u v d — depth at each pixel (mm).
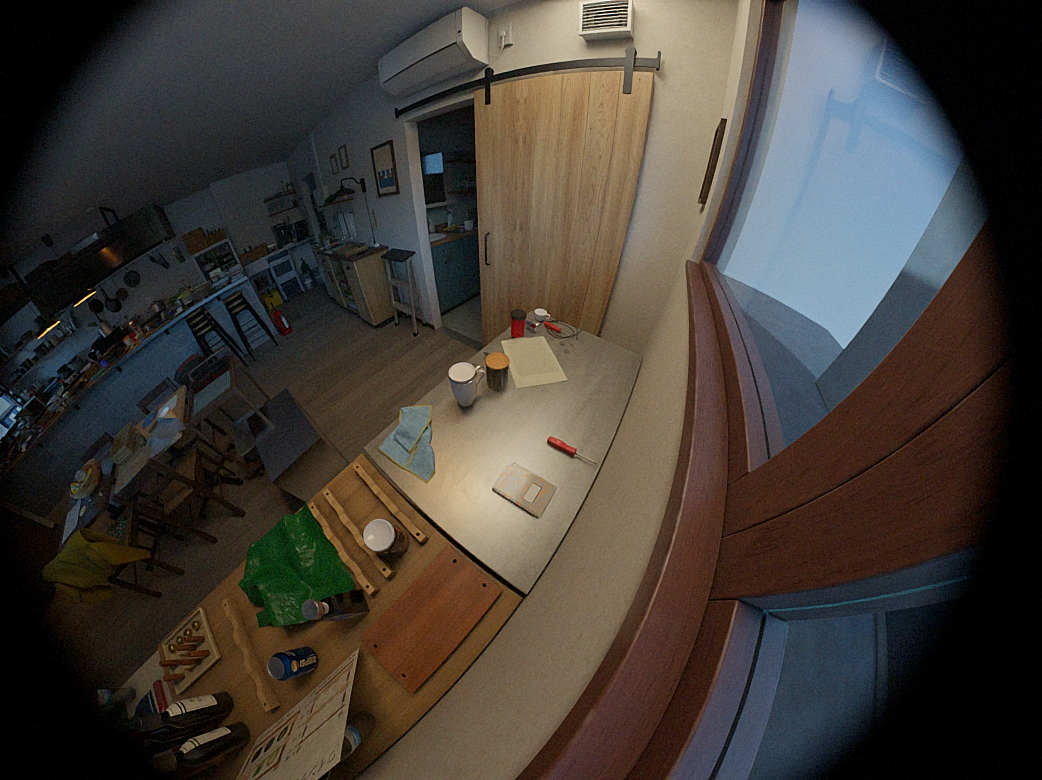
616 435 723
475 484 624
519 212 1191
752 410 151
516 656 204
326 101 1146
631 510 239
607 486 441
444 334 2531
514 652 221
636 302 1145
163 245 1625
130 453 543
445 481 629
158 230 1285
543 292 1435
